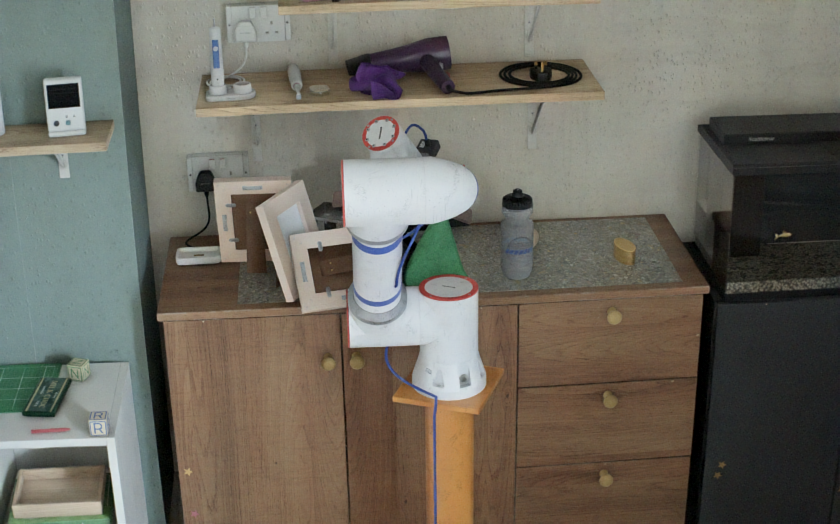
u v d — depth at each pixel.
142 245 3.375
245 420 3.274
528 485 3.395
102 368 3.299
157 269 3.587
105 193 3.181
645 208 3.614
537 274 3.289
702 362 3.458
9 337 3.301
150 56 3.374
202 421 3.268
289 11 3.112
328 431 3.300
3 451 3.268
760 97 3.519
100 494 3.164
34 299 3.268
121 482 3.079
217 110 3.167
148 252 3.493
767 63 3.485
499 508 3.415
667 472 3.410
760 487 3.518
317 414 3.281
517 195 3.199
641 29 3.431
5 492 3.256
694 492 3.573
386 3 3.120
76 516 3.144
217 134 3.461
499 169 3.546
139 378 3.365
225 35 3.367
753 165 3.185
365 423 3.298
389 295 2.729
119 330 3.313
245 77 3.369
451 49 3.419
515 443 3.368
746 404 3.420
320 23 3.372
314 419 3.285
